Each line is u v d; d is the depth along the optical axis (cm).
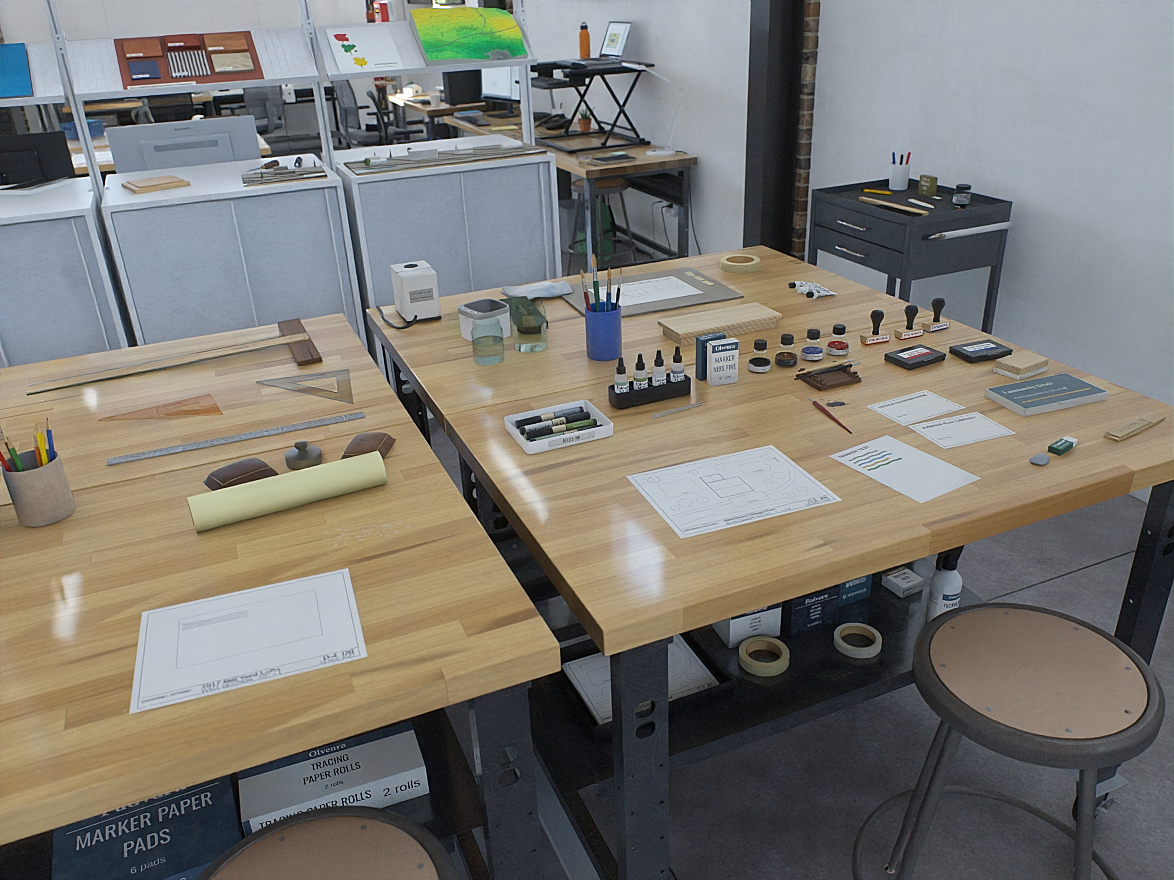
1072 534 313.7
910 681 206.3
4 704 113.8
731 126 523.6
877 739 234.5
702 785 223.6
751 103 458.9
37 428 146.6
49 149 387.2
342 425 182.5
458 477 368.8
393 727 185.8
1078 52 318.5
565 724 194.4
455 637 121.7
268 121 995.1
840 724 239.7
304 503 153.6
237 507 147.9
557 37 719.2
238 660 119.3
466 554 139.3
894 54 397.4
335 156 396.3
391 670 116.3
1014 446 162.6
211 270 343.9
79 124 337.1
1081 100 321.2
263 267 352.6
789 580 131.5
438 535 144.4
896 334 211.4
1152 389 319.5
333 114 1158.0
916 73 388.2
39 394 203.8
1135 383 325.0
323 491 153.5
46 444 180.5
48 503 151.3
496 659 117.4
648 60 595.2
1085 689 141.3
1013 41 341.4
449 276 380.3
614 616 124.2
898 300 235.8
